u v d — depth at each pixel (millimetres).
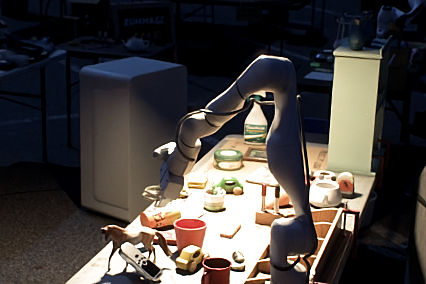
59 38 10933
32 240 4782
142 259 2635
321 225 2912
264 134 4045
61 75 8862
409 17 5829
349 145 3662
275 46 10925
